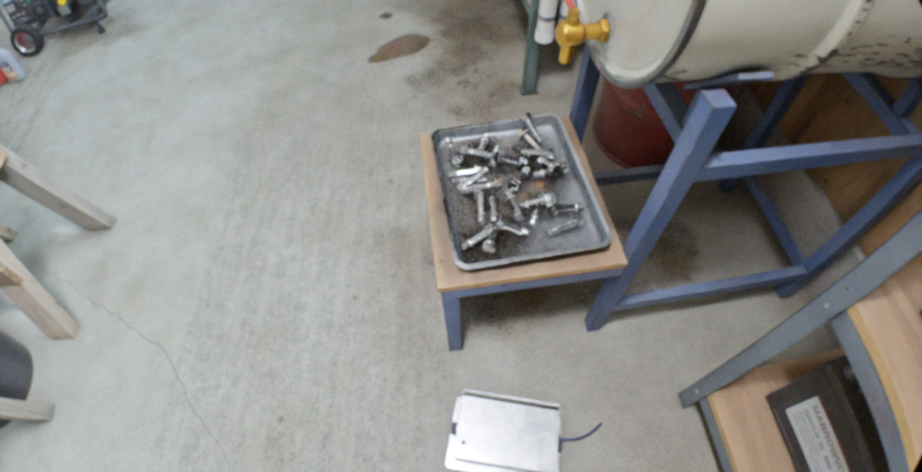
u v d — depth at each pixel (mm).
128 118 1569
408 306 1105
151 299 1141
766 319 1041
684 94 1056
